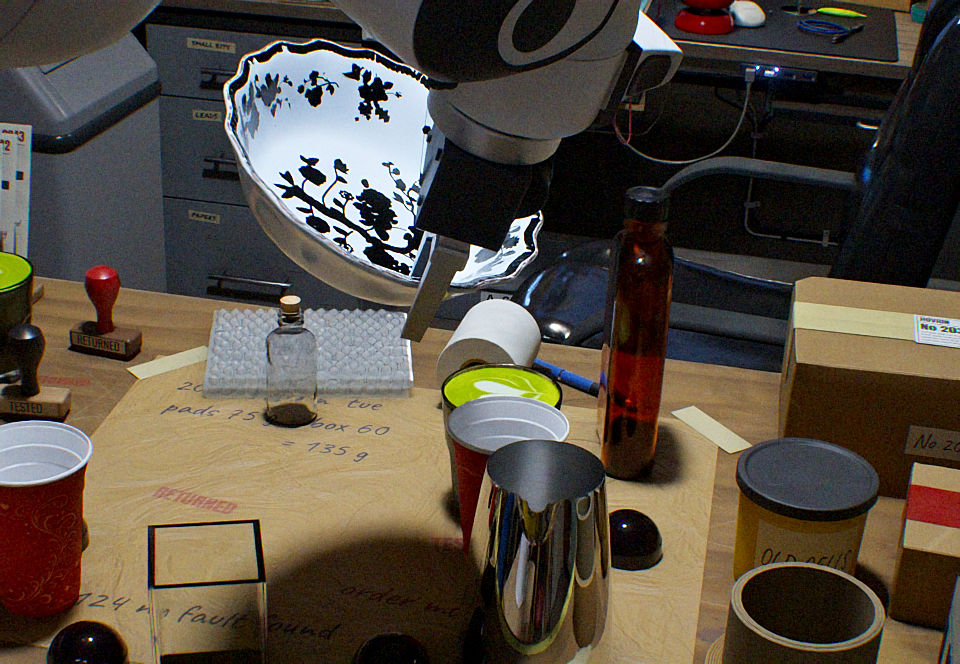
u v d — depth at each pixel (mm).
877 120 2755
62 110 2539
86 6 417
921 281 1824
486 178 755
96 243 2701
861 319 1236
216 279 3162
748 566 1071
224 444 1233
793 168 2373
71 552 1014
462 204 766
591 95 727
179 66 3033
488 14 598
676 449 1255
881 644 1036
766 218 3559
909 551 1038
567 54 649
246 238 3158
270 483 1185
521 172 755
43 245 2632
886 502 1196
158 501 1156
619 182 3595
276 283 3138
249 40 2981
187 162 3115
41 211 2606
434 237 796
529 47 627
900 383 1162
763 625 958
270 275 3182
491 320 1292
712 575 1101
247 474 1195
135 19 443
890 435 1181
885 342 1202
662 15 2908
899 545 1088
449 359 1276
